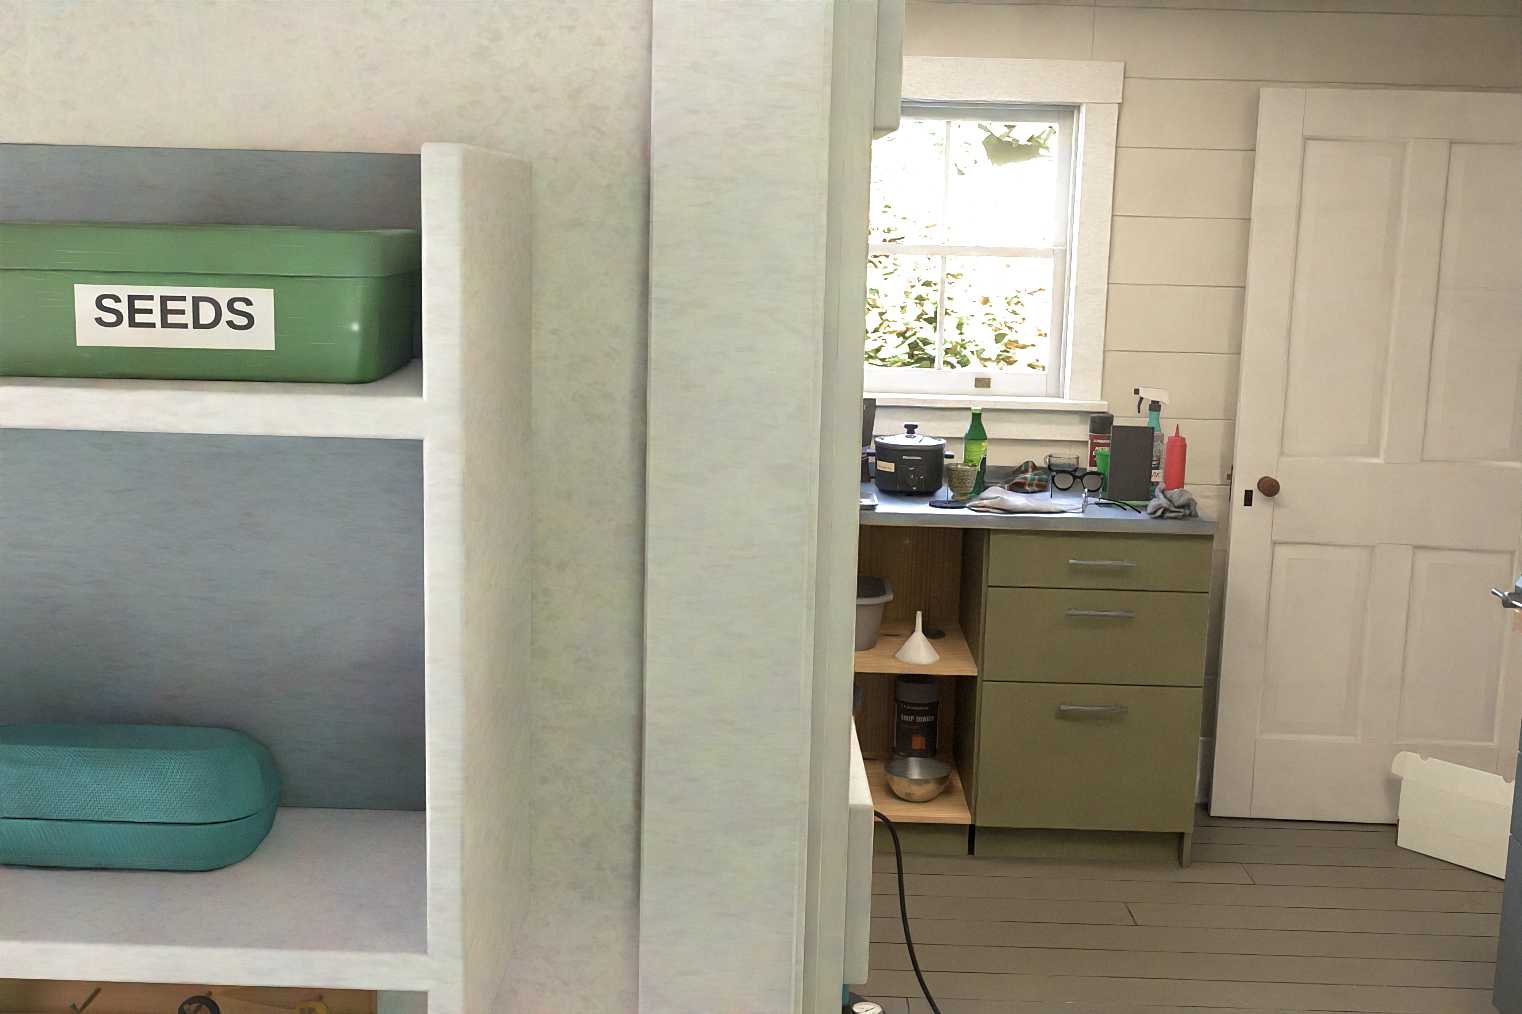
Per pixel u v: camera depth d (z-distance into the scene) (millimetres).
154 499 967
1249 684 4789
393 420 763
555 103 935
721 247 928
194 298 797
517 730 942
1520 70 4656
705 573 958
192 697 986
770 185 922
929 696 4750
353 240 793
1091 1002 3701
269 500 966
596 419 964
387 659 980
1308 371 4640
